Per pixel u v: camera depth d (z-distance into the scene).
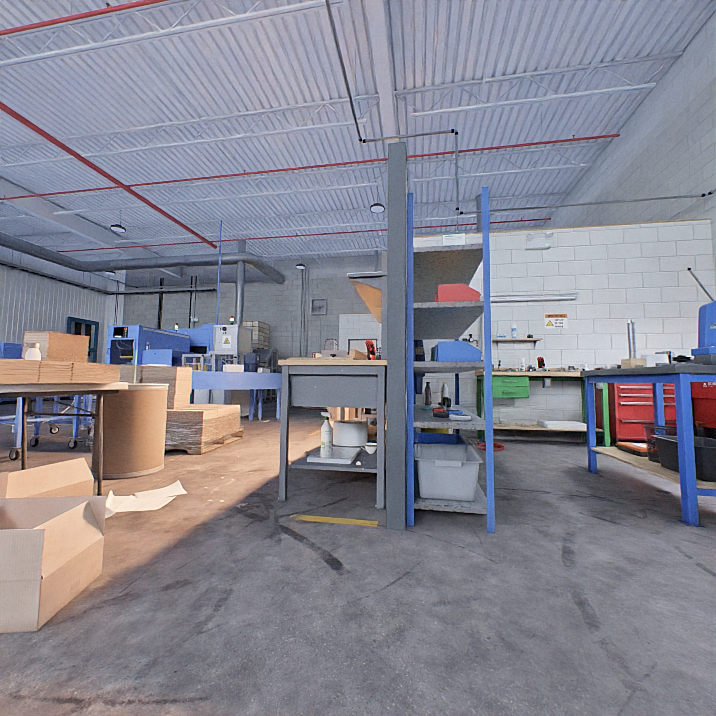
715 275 4.328
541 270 4.715
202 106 5.960
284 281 13.333
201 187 8.420
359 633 1.039
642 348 4.422
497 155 7.045
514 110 5.923
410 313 1.898
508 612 1.141
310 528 1.769
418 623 1.085
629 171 6.083
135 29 4.620
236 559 1.457
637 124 5.857
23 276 11.684
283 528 1.766
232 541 1.618
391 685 0.863
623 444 2.779
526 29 4.598
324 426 2.740
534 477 2.766
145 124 6.349
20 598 1.034
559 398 4.552
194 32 4.198
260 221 10.198
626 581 1.328
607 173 6.788
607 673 0.906
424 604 1.177
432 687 0.859
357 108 5.919
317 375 2.226
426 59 5.003
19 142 6.912
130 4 3.783
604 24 4.486
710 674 0.907
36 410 3.761
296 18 4.491
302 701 0.817
